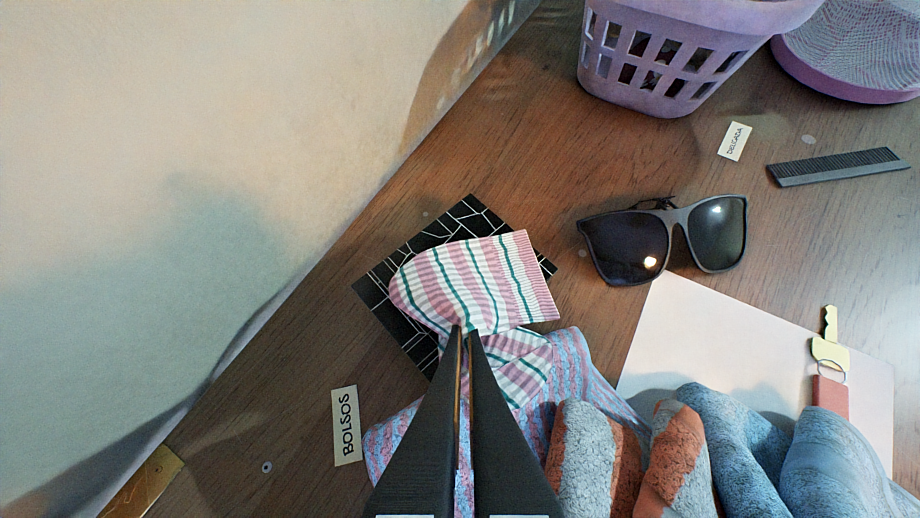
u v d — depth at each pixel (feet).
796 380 0.797
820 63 1.247
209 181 0.642
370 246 0.989
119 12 0.441
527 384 0.587
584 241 0.973
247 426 0.793
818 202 1.003
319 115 0.794
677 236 0.970
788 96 1.191
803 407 0.773
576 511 0.468
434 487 0.279
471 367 0.458
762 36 0.834
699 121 1.156
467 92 1.256
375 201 1.058
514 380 0.591
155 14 0.471
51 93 0.424
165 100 0.525
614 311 0.882
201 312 0.766
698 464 0.516
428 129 1.259
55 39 0.407
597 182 1.061
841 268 0.913
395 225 1.017
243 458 0.765
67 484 0.686
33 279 0.491
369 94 0.905
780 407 0.774
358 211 1.116
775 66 1.258
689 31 0.863
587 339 0.853
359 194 1.077
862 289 0.887
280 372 0.844
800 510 0.516
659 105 1.108
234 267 0.786
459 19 1.101
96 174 0.496
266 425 0.793
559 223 1.002
